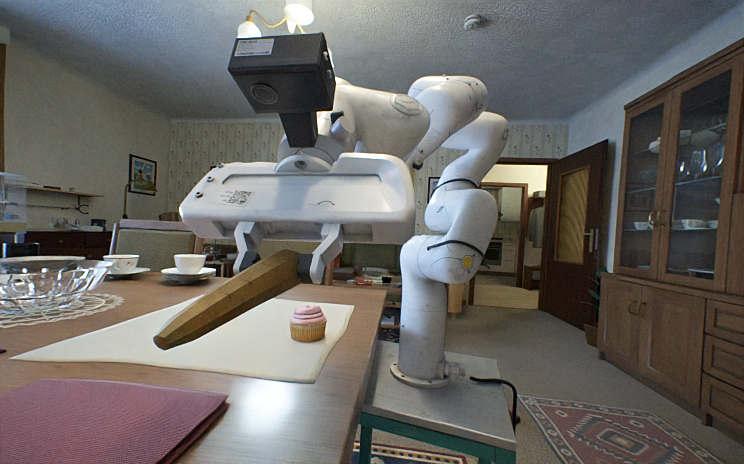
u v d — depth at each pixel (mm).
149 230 1171
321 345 467
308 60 201
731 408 1460
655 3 1975
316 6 2107
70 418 256
